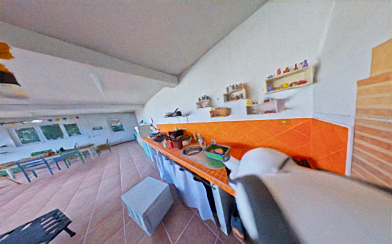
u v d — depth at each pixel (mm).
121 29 785
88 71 1034
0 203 1741
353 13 395
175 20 772
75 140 4430
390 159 273
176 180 1223
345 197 91
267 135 969
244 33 885
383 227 72
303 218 85
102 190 1709
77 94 2040
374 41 292
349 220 78
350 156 401
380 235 70
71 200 1567
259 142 1045
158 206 1055
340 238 72
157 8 672
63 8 602
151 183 1297
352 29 387
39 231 960
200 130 1747
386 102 272
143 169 2261
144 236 936
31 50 699
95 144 4931
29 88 1518
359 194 93
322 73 561
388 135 273
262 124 975
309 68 608
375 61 291
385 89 271
